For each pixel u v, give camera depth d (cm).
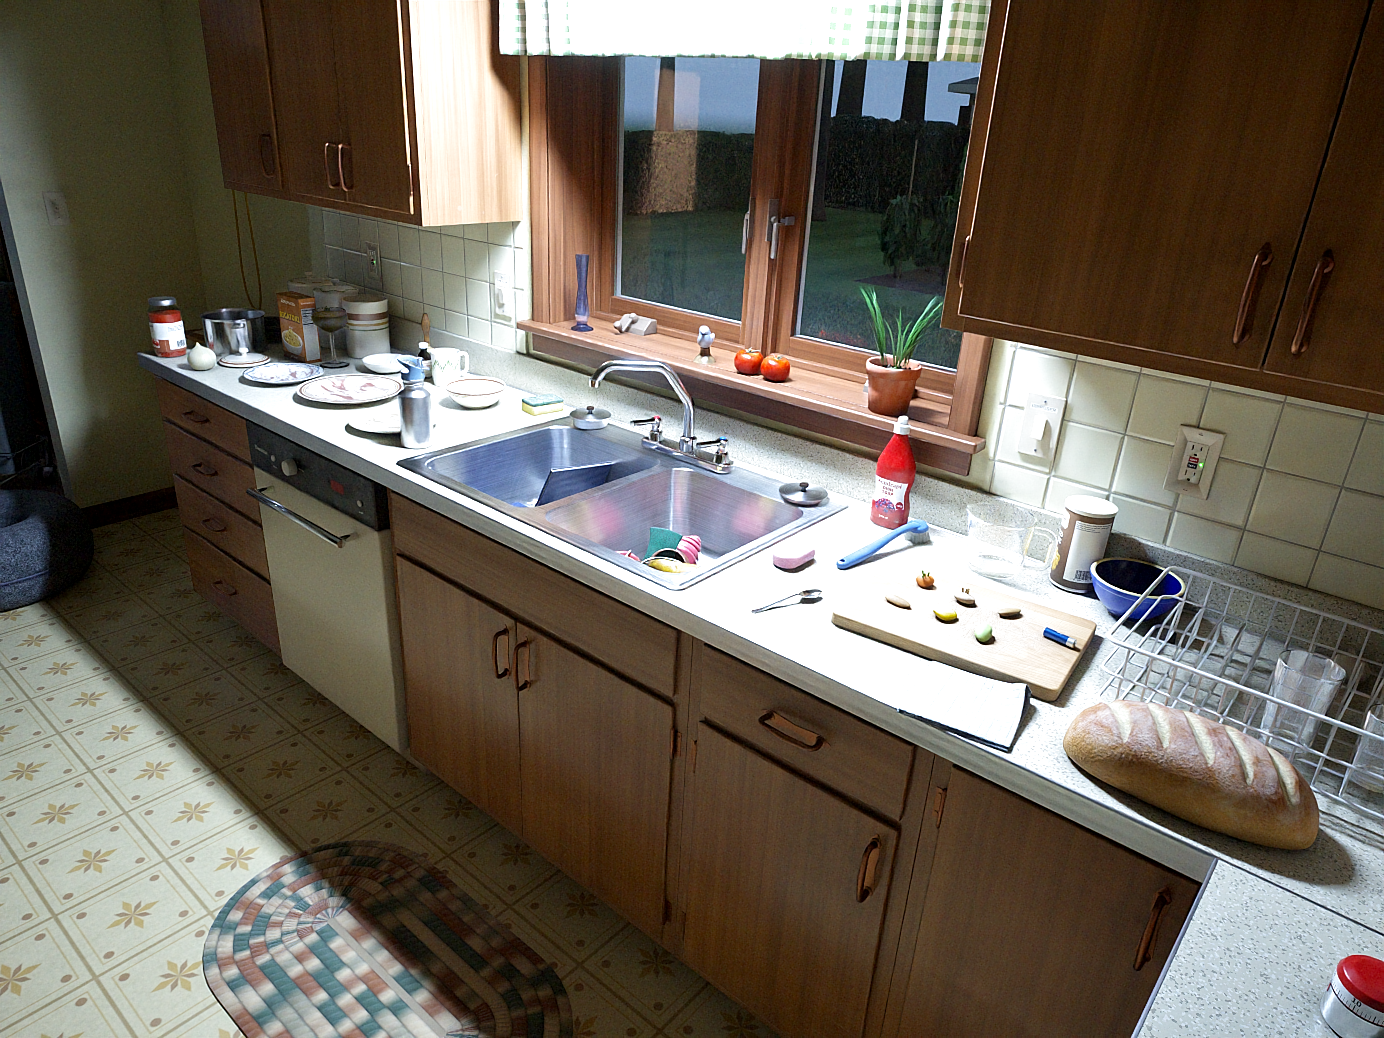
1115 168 120.9
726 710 155.0
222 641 301.8
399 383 253.0
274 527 248.5
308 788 240.5
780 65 197.5
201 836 223.1
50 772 240.6
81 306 348.0
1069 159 124.2
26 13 309.8
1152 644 148.9
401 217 226.5
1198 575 145.0
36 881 207.7
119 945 193.6
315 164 242.7
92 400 360.3
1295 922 97.0
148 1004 181.6
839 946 153.1
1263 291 114.0
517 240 246.6
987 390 174.4
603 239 251.0
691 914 177.3
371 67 216.2
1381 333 107.6
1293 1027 85.4
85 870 211.4
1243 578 152.5
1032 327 133.7
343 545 215.4
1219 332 118.4
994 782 125.9
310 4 224.8
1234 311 116.7
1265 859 105.4
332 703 274.5
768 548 174.3
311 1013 180.8
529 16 207.8
